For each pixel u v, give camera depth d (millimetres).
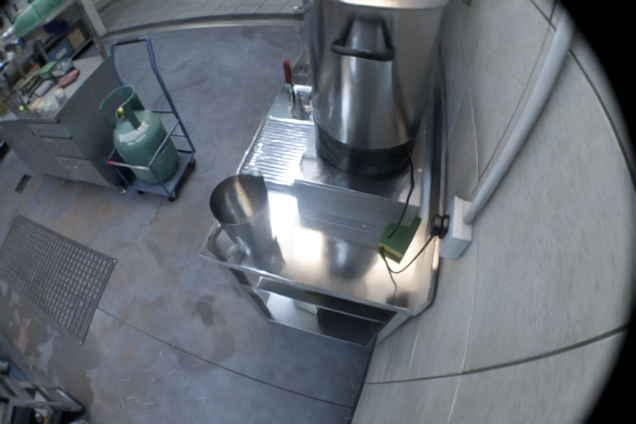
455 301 449
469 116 552
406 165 696
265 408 1351
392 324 830
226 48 2791
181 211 1922
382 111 515
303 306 1344
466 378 308
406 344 716
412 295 682
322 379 1389
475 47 507
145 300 1676
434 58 449
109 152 1798
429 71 464
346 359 1419
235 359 1480
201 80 2563
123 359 1524
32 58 2921
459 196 565
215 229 638
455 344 389
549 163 221
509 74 329
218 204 711
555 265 190
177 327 1586
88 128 1567
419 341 602
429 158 850
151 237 1864
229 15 3221
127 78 2840
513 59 309
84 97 1457
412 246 736
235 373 1447
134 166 1612
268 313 1373
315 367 1420
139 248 1839
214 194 685
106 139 1739
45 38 2997
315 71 525
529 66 260
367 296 697
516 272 264
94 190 2129
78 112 1453
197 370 1469
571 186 179
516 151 291
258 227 670
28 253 1952
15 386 1026
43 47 2817
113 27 3871
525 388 178
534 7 215
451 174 664
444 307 500
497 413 205
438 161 761
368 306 1021
